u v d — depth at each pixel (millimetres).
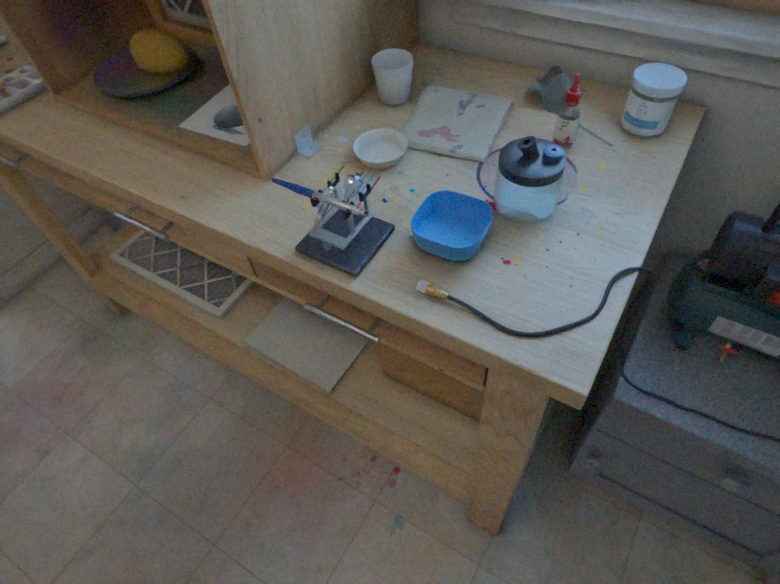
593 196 764
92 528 1395
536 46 963
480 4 950
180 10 1098
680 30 783
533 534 1313
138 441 1540
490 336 628
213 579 1299
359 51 915
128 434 1556
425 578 1269
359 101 960
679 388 932
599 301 649
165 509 1413
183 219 814
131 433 1558
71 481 1479
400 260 713
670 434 962
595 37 885
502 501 1095
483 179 804
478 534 1321
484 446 933
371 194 800
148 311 1565
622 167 799
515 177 683
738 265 804
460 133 871
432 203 735
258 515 1387
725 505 1035
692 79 863
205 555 1335
